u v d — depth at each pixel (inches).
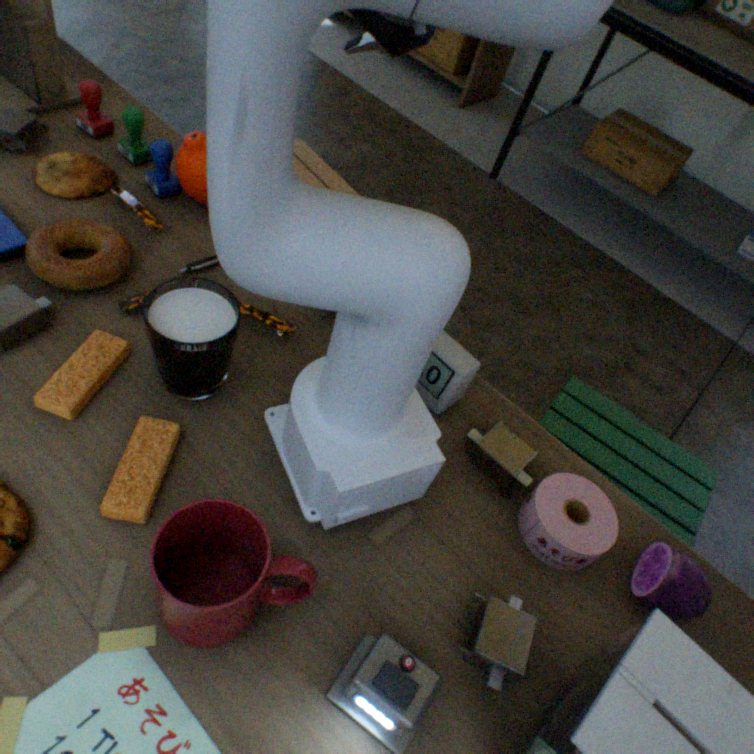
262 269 14.67
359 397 18.80
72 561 18.90
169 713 17.01
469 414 26.45
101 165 30.06
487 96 109.03
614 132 83.70
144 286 26.57
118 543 19.57
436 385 25.22
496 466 23.97
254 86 10.95
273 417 23.68
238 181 12.61
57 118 32.42
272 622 19.19
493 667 19.30
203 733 16.91
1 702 16.29
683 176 91.11
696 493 40.85
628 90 101.55
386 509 22.62
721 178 98.97
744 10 72.54
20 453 20.63
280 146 12.63
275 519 21.34
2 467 20.19
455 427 25.81
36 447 20.90
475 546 22.54
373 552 21.44
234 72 10.76
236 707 17.51
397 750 17.67
